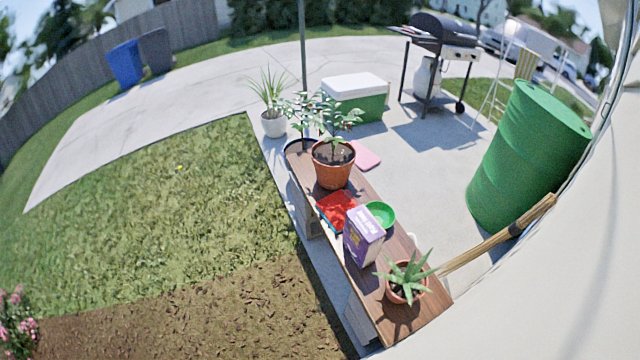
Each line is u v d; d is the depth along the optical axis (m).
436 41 1.586
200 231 1.369
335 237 0.842
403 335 0.591
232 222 1.450
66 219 1.387
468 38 1.628
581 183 0.290
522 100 0.821
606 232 0.068
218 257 1.276
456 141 1.949
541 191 0.885
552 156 0.743
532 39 1.243
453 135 2.016
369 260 0.728
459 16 25.742
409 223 1.364
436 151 1.839
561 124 0.636
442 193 1.520
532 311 0.097
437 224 1.349
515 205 1.036
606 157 0.165
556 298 0.081
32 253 1.029
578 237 0.116
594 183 0.165
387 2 6.332
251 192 1.595
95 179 1.722
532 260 0.234
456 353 0.153
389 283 0.639
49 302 0.802
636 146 0.050
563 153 0.691
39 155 2.440
